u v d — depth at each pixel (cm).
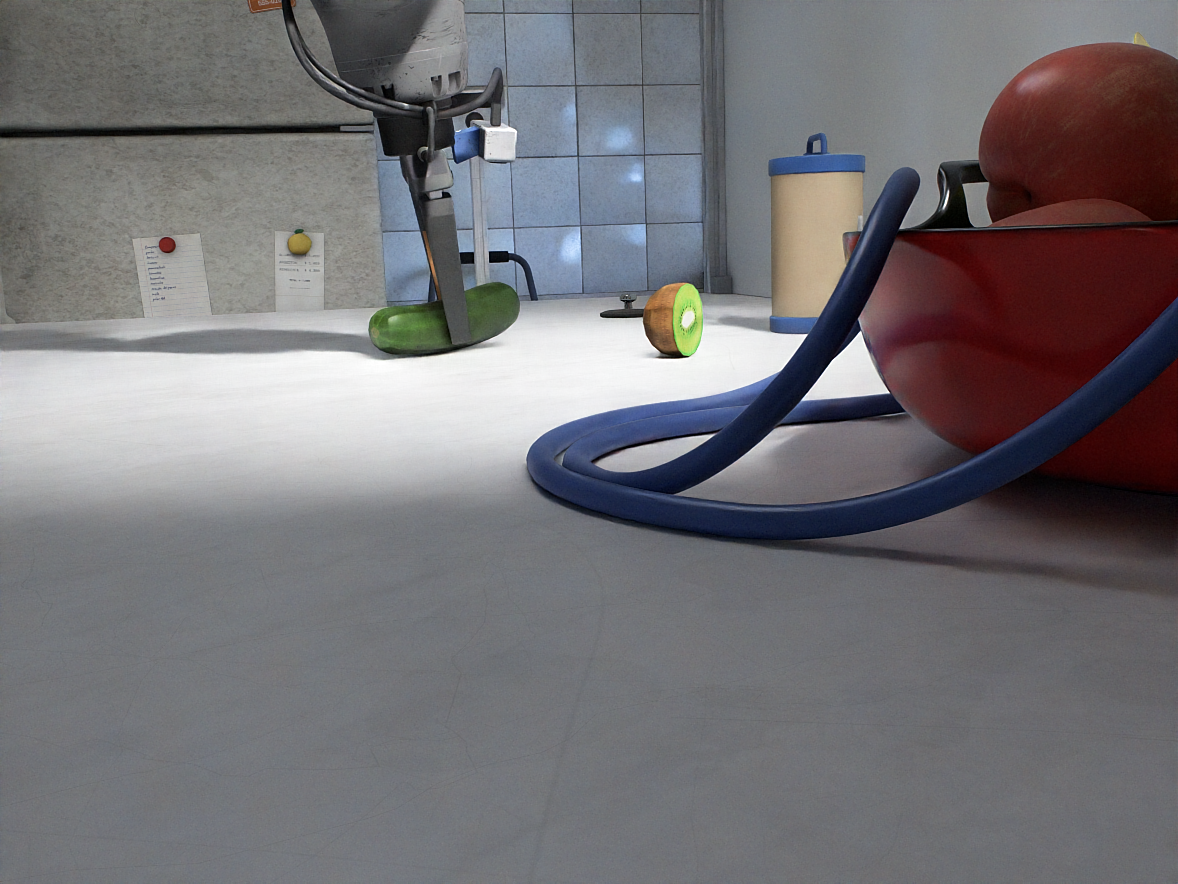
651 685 23.1
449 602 28.9
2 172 171.3
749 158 168.6
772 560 31.7
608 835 17.3
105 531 37.6
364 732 21.3
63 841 17.7
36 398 74.5
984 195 107.8
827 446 48.3
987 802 17.9
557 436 47.6
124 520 39.1
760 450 47.9
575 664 24.4
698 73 254.6
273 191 179.3
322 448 52.0
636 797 18.5
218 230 178.6
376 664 24.8
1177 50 81.9
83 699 23.4
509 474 44.7
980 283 33.8
